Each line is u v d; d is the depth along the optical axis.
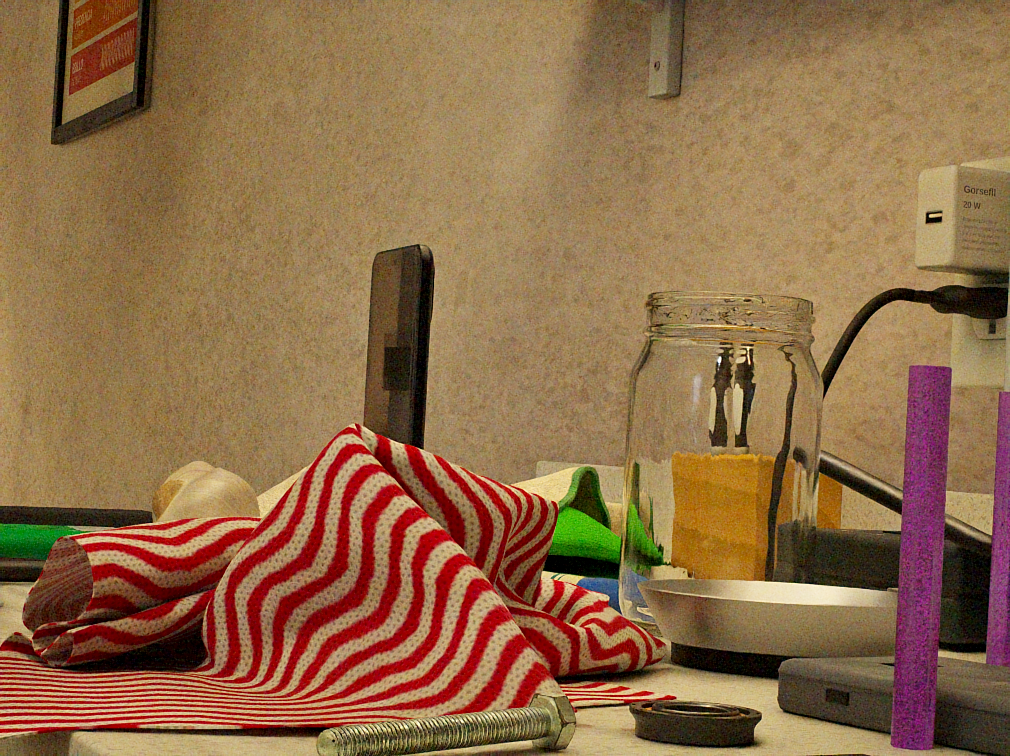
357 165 1.944
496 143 1.668
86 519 1.152
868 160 1.204
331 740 0.468
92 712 0.521
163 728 0.504
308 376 2.029
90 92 2.855
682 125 1.401
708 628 0.706
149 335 2.546
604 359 1.481
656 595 0.720
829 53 1.247
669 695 0.624
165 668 0.619
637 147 1.456
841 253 1.224
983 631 0.833
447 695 0.538
